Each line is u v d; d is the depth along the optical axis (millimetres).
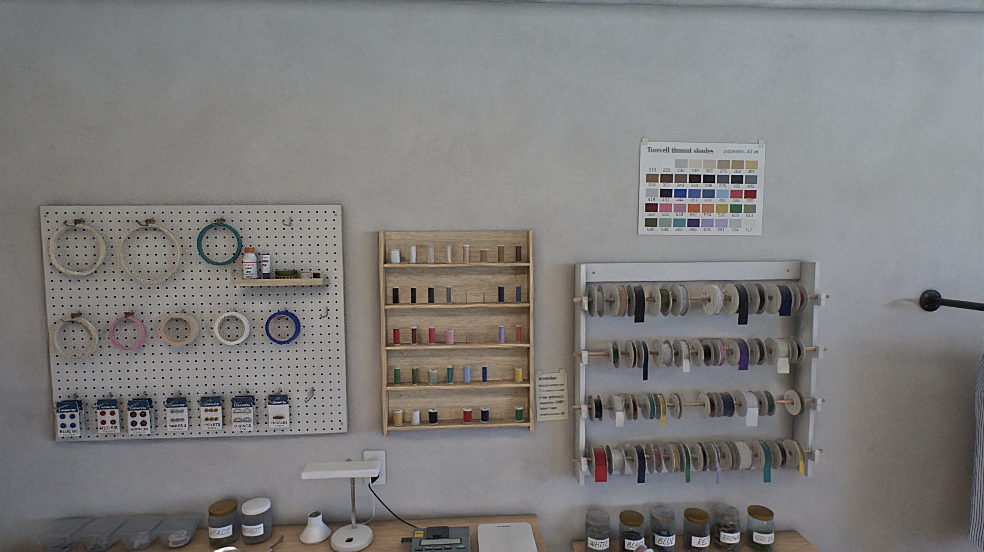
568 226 1626
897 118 1674
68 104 1502
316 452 1624
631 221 1639
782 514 1746
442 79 1568
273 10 1521
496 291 1618
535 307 1638
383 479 1639
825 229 1684
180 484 1602
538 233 1622
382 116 1564
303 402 1582
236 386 1564
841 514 1761
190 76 1519
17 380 1547
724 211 1655
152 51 1507
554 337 1649
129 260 1517
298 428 1586
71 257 1506
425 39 1556
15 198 1510
